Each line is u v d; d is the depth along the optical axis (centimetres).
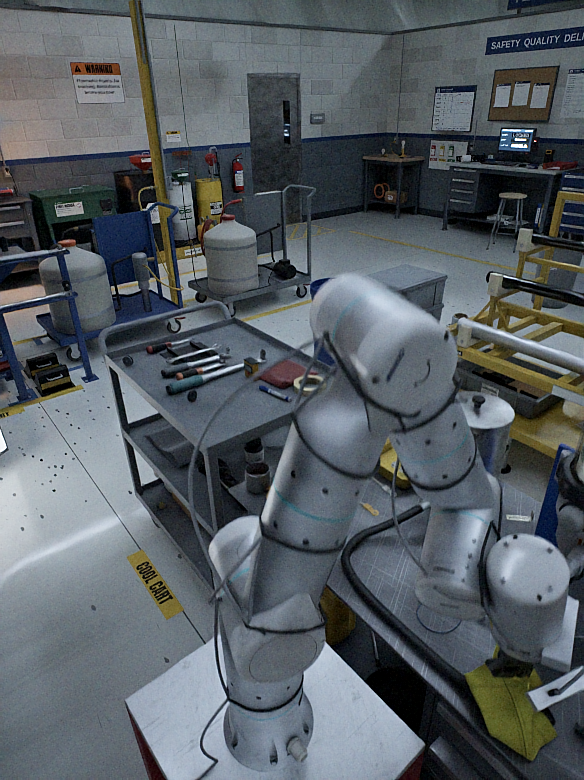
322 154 815.0
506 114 708.0
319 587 61.6
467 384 283.8
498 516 78.0
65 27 551.8
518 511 130.6
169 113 650.0
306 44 728.6
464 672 94.3
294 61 727.1
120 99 609.9
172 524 217.0
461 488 69.2
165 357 202.1
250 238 452.8
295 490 55.8
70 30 555.4
